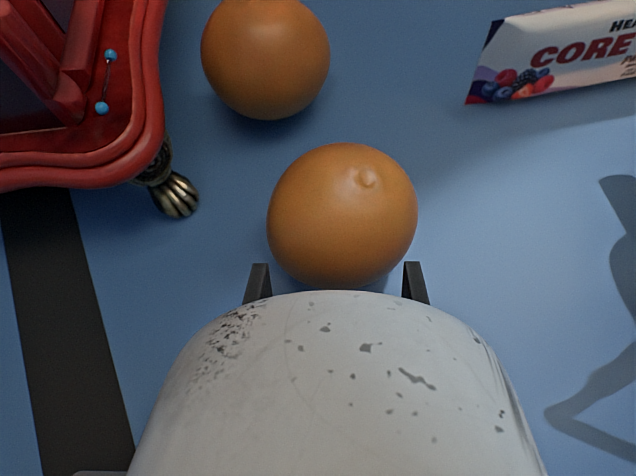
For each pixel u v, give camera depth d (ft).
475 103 0.634
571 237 0.541
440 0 0.725
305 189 0.411
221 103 0.670
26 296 0.563
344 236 0.400
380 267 0.430
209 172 0.621
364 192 0.403
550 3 0.703
